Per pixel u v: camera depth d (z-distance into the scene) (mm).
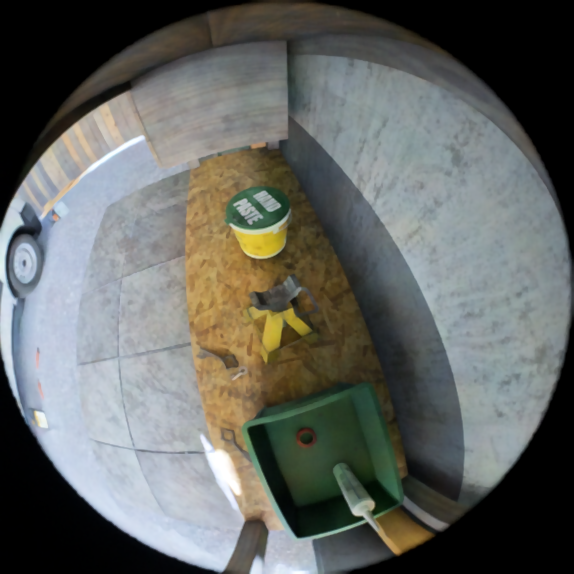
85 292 872
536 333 93
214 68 288
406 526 159
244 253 696
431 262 309
